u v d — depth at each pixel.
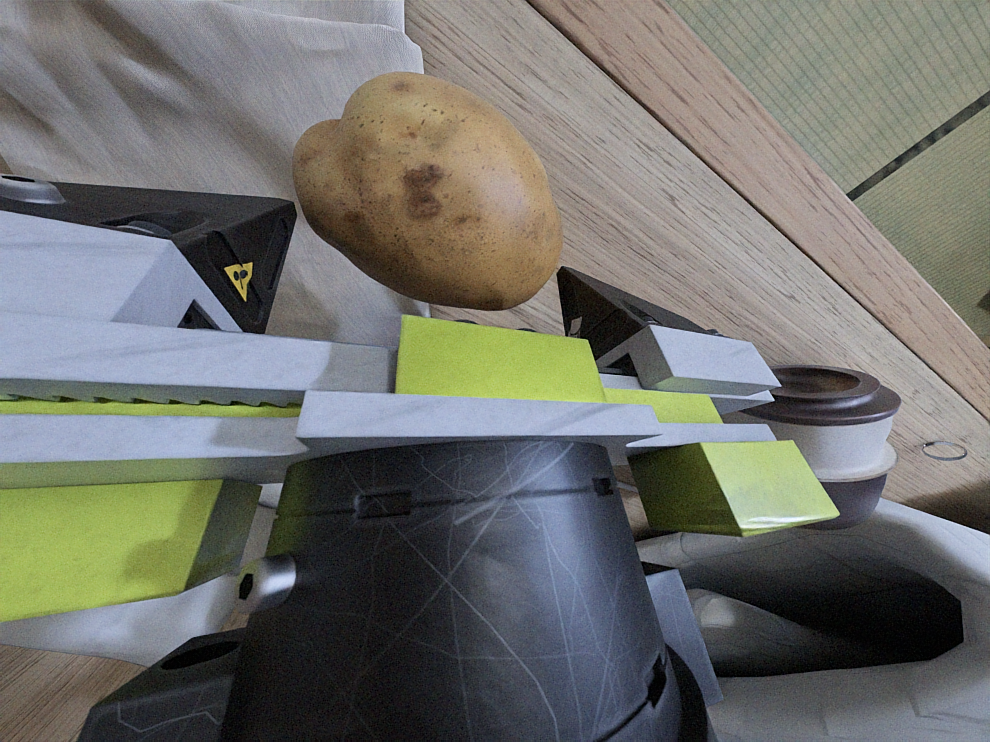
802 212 0.163
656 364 0.075
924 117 0.616
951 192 0.693
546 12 0.124
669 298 0.201
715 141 0.146
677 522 0.058
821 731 0.202
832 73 0.587
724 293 0.196
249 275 0.067
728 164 0.152
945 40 0.549
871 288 0.186
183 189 0.175
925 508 0.340
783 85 0.603
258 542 0.289
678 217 0.170
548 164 0.158
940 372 0.221
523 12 0.125
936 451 0.278
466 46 0.133
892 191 0.700
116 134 0.159
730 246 0.177
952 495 0.320
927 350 0.210
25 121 0.160
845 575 0.318
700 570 0.365
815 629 0.378
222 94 0.138
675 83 0.134
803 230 0.168
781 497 0.055
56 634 0.205
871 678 0.210
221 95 0.138
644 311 0.095
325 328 0.232
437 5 0.126
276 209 0.078
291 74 0.129
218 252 0.057
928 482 0.308
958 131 0.626
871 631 0.469
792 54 0.575
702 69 0.131
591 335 0.102
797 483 0.059
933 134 0.631
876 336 0.207
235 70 0.131
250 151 0.159
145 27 0.120
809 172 0.151
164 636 0.224
